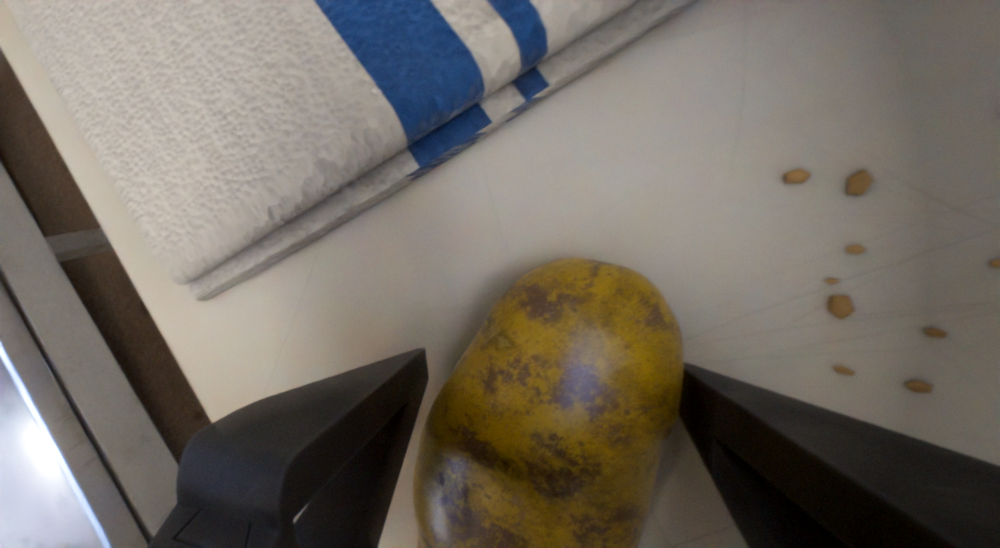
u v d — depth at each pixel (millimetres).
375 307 148
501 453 104
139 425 215
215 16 133
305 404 97
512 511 105
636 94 111
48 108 202
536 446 100
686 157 109
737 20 102
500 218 128
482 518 109
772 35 100
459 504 113
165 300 187
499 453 104
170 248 154
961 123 92
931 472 62
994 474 61
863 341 101
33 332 205
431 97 111
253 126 132
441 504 117
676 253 112
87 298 1552
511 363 105
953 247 94
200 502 79
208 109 139
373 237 145
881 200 97
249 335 171
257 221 139
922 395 99
